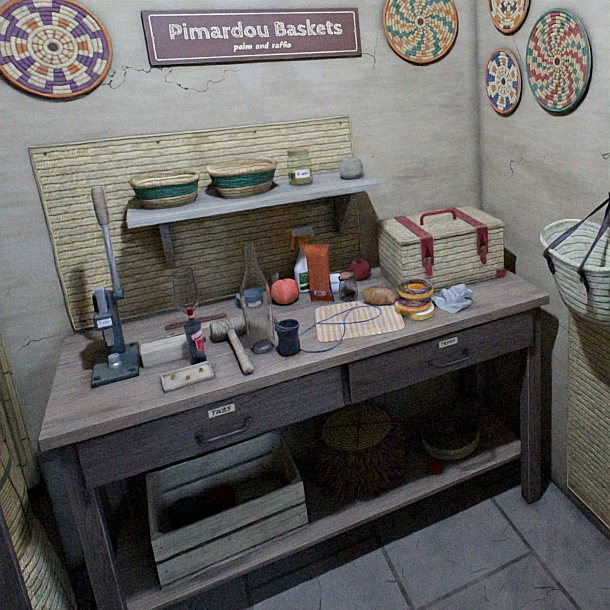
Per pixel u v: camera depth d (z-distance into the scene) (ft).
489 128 6.868
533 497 6.579
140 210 5.087
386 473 6.183
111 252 4.773
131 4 5.152
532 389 6.197
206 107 5.621
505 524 6.322
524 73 6.060
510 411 7.545
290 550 5.429
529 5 5.797
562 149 5.698
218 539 5.233
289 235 6.009
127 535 5.668
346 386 5.141
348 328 5.380
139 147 5.412
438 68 6.673
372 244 6.774
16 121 4.951
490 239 6.227
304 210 6.284
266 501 5.387
